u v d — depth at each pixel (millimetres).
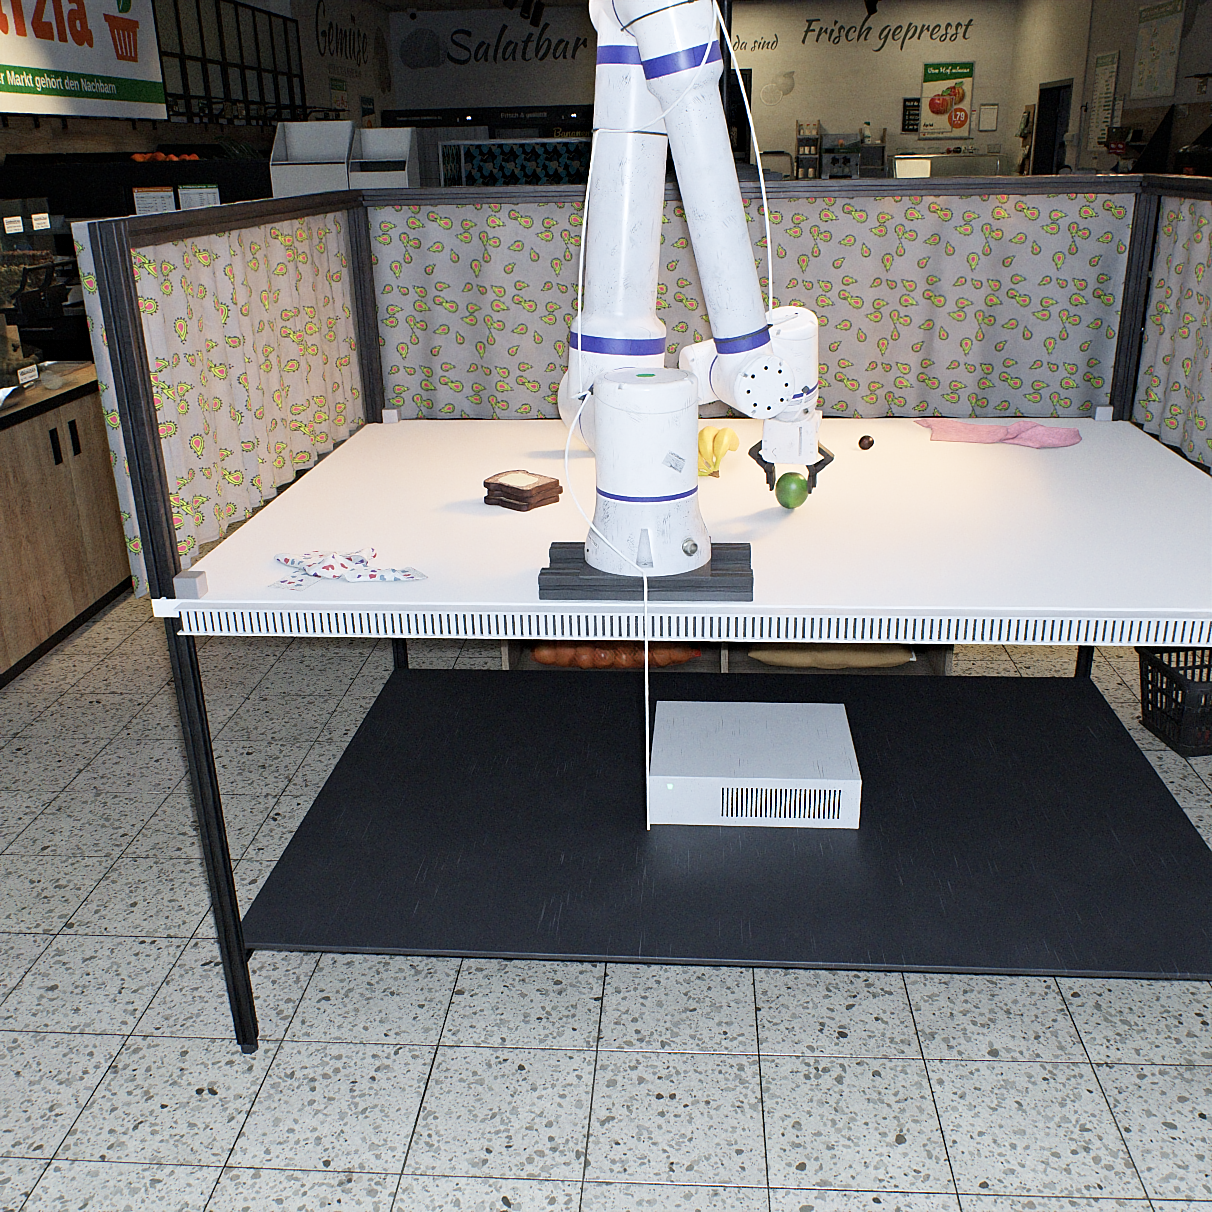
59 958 2476
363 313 2940
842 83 14559
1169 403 2641
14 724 3511
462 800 2605
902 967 2052
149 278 1892
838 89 14586
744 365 1798
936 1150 1956
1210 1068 2112
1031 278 2836
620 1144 1984
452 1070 2153
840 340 2933
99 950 2499
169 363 1955
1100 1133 1980
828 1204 1861
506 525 2191
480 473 2546
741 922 2175
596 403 1759
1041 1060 2142
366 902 2258
